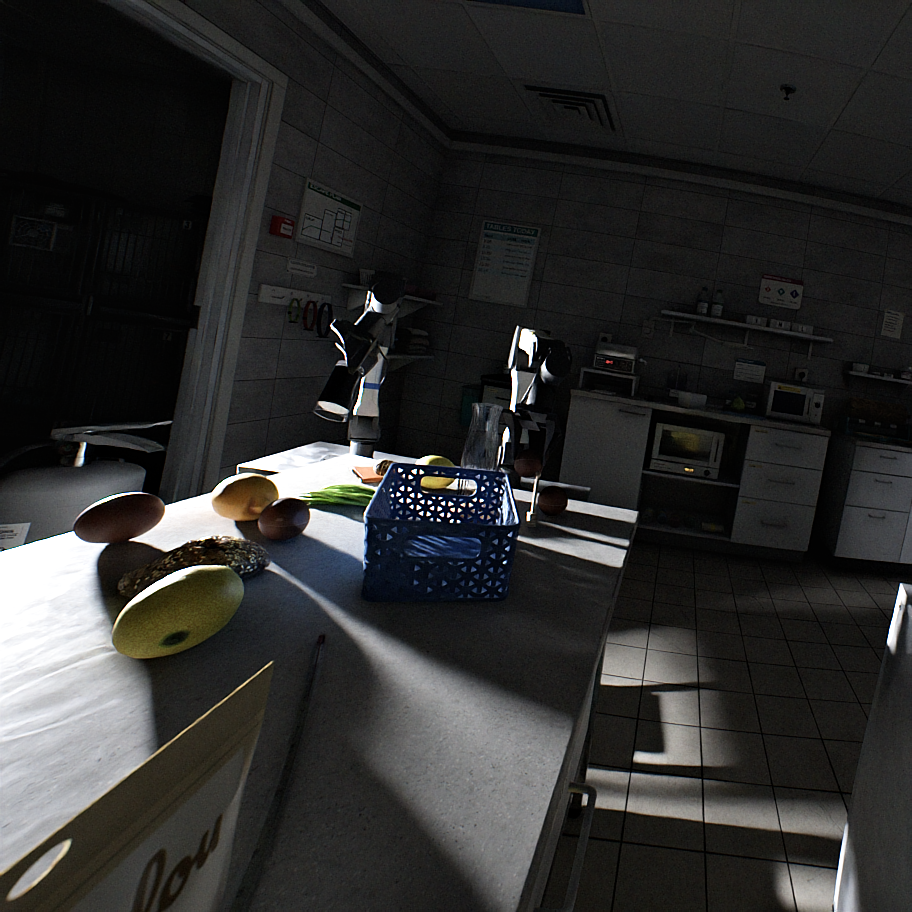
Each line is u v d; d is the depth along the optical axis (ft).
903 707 2.112
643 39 6.802
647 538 9.997
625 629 6.516
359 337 3.314
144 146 10.915
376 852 1.009
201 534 2.116
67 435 3.790
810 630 7.247
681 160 11.372
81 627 1.533
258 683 0.703
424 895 0.952
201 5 5.412
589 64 7.672
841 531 9.783
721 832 3.638
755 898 3.221
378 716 1.331
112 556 1.889
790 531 9.869
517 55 7.619
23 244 8.512
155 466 8.657
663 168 11.357
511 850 1.045
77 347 8.584
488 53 7.640
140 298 9.288
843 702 5.528
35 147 10.819
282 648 1.522
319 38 6.884
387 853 1.009
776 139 9.428
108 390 9.081
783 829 3.741
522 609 2.081
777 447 9.864
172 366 10.026
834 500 10.437
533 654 1.776
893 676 2.357
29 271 8.581
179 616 1.389
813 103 7.835
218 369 6.215
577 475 9.725
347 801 1.096
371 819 1.066
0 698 1.310
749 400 11.408
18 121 10.840
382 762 1.197
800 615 7.712
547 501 3.256
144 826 0.593
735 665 6.055
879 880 1.998
